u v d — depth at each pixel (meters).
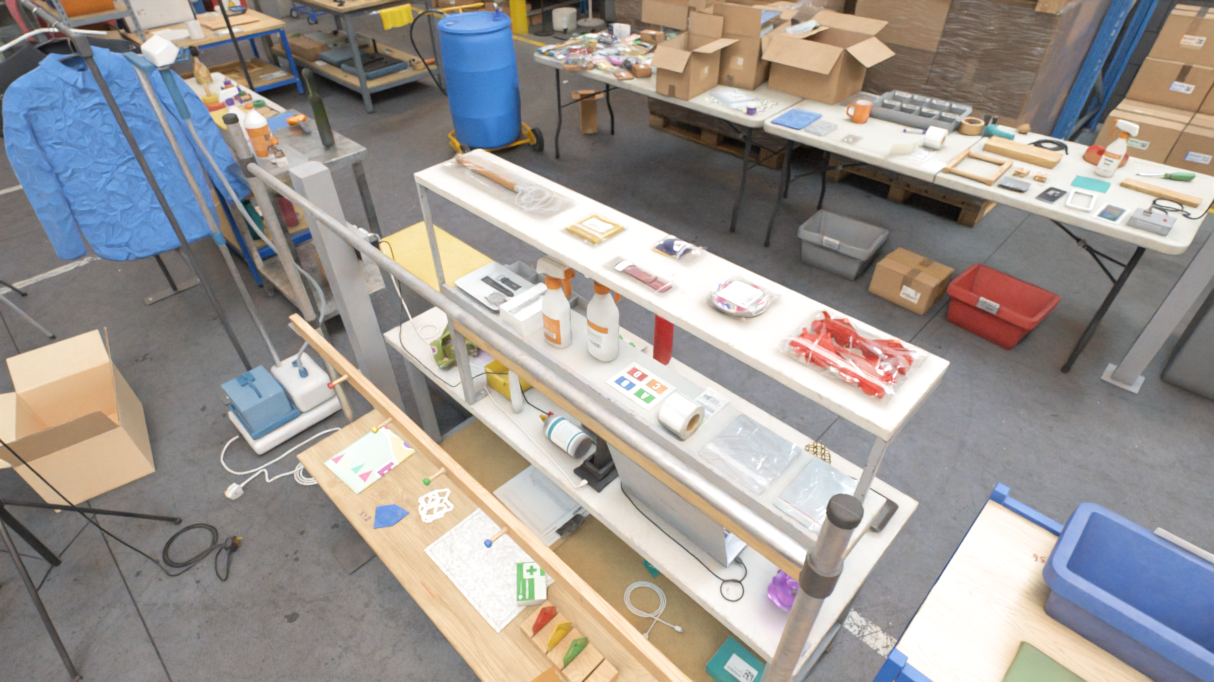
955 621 1.132
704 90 3.641
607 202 4.222
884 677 1.093
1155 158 4.046
